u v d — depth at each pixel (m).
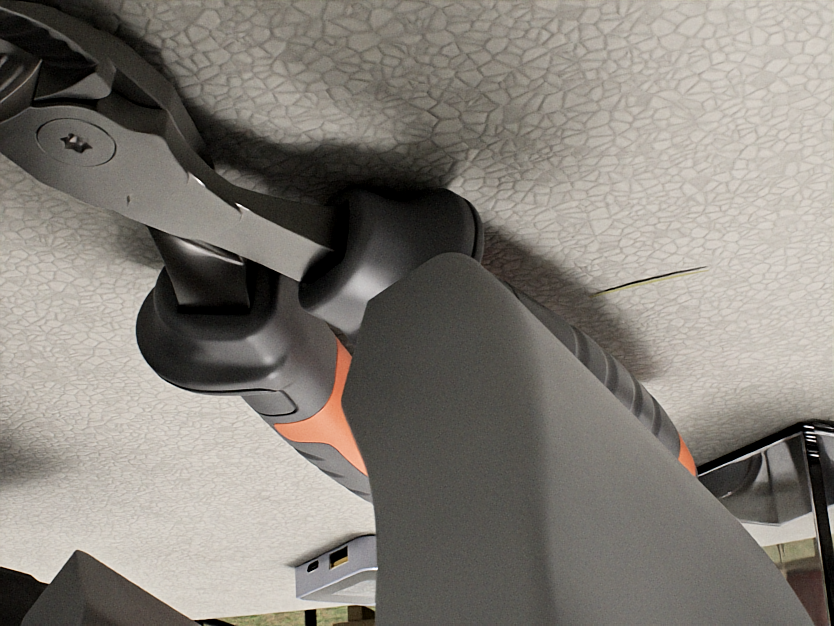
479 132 0.176
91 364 0.245
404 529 0.109
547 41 0.157
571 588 0.097
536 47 0.158
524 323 0.130
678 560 0.121
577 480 0.110
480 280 0.142
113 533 0.366
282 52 0.156
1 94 0.148
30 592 0.275
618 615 0.102
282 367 0.195
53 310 0.221
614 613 0.101
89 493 0.327
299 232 0.173
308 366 0.202
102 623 0.149
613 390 0.218
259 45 0.154
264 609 0.481
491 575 0.097
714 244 0.212
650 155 0.184
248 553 0.394
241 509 0.346
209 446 0.294
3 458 0.297
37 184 0.181
